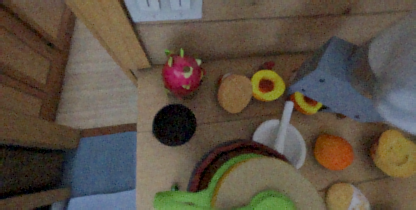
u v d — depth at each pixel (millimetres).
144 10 228
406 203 302
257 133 284
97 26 244
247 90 320
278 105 358
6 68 883
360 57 163
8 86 889
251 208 88
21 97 950
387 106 111
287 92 337
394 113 109
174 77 240
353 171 317
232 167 107
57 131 966
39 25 1127
